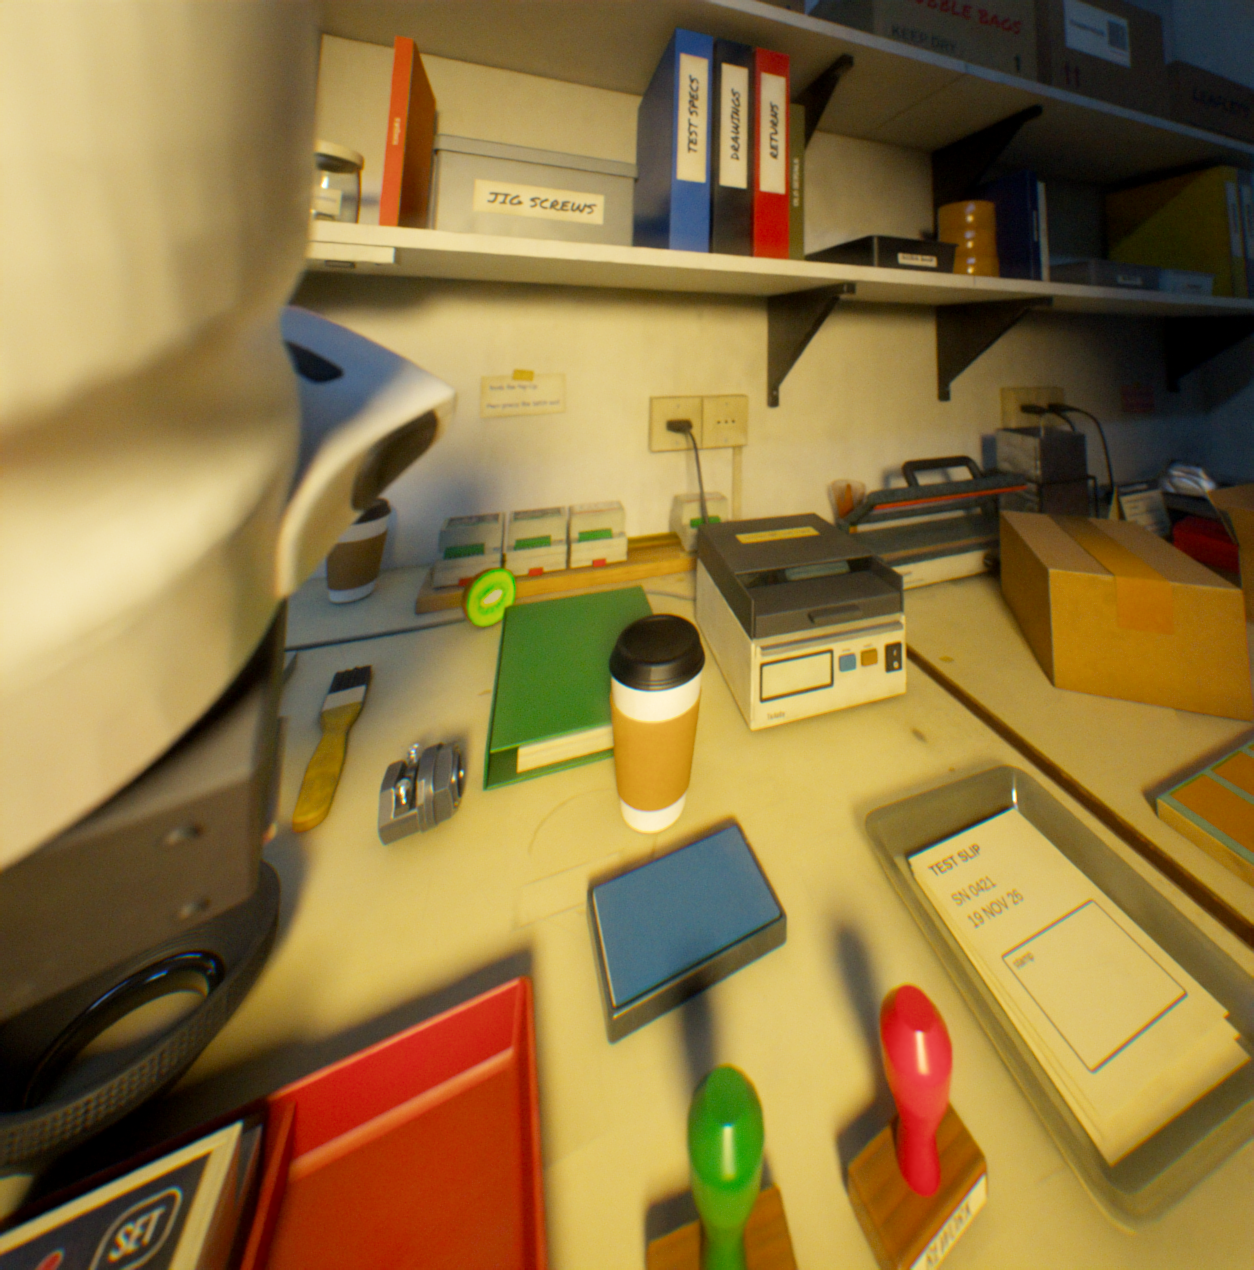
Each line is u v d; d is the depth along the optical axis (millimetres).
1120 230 1248
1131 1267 172
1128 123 947
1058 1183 189
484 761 350
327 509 114
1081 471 916
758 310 920
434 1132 196
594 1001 238
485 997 217
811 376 948
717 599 490
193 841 111
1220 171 1071
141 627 72
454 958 254
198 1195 147
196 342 61
